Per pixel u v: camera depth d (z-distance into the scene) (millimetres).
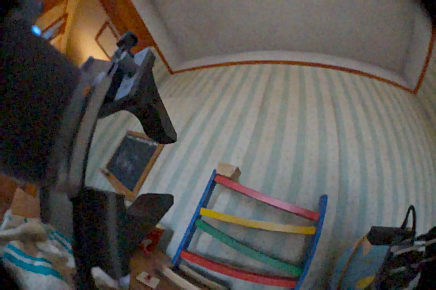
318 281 244
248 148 679
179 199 636
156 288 217
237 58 1329
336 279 153
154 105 97
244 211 516
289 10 794
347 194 387
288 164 564
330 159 498
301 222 413
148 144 941
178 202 628
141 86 69
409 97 354
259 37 1176
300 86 808
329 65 820
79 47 2038
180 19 1240
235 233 474
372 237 92
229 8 994
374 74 624
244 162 644
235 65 1237
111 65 63
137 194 727
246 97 902
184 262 446
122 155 992
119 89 65
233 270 300
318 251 320
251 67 1127
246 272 304
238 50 1411
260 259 299
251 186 568
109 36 1646
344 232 312
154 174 779
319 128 599
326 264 273
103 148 1076
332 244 310
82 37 1703
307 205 440
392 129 385
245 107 850
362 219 298
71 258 101
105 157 1103
